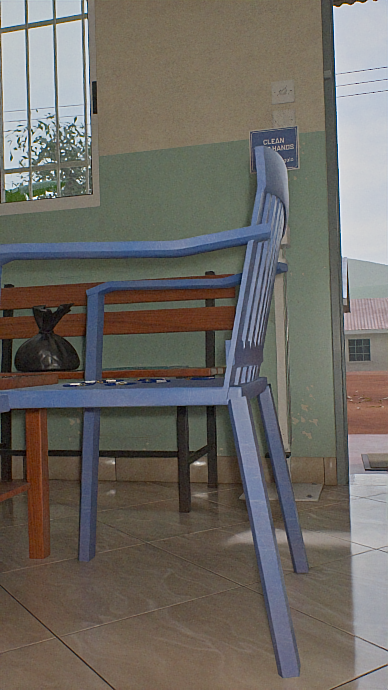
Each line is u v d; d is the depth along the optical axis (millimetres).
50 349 2308
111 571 1464
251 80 2462
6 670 1007
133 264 2572
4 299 2639
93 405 1059
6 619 1208
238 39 2476
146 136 2565
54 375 1615
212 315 2410
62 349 2331
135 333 2482
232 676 967
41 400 1077
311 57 2406
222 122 2488
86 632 1139
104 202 2606
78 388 1099
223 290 2409
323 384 2381
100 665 1014
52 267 2661
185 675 974
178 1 2538
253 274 1067
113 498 2239
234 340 1006
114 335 2589
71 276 2639
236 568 1459
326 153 2389
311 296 2396
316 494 2168
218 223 2488
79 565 1514
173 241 983
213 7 2502
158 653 1049
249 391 1101
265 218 1067
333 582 1351
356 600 1249
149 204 2559
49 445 2655
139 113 2573
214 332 2433
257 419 2441
